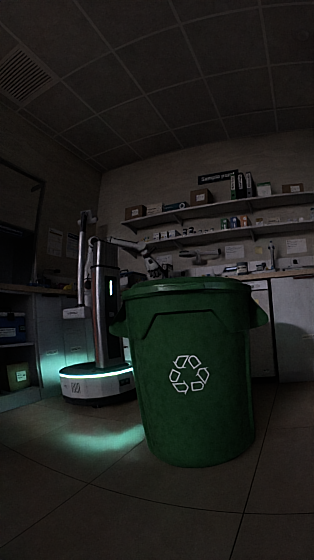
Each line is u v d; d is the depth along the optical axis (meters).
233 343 0.966
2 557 0.178
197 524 0.539
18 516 0.353
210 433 0.859
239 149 2.764
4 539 0.237
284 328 1.999
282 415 1.353
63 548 0.322
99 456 0.854
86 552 0.342
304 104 2.269
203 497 0.667
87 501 0.552
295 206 2.653
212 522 0.552
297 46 1.538
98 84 1.546
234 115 2.370
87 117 1.897
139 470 0.795
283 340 1.994
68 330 1.839
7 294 1.425
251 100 2.173
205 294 0.880
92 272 1.581
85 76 1.401
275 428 1.191
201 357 0.870
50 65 1.111
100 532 0.433
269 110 2.340
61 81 1.330
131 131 2.313
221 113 2.317
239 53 1.580
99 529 0.444
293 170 2.682
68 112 1.727
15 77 1.005
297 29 1.364
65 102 1.588
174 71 1.660
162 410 0.844
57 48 0.990
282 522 0.549
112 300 1.665
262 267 2.447
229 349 0.945
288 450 0.963
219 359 0.908
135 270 2.797
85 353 2.014
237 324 0.973
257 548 0.454
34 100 1.374
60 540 0.345
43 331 1.561
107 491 0.631
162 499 0.639
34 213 1.898
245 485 0.737
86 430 1.090
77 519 0.454
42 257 2.034
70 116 1.790
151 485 0.709
